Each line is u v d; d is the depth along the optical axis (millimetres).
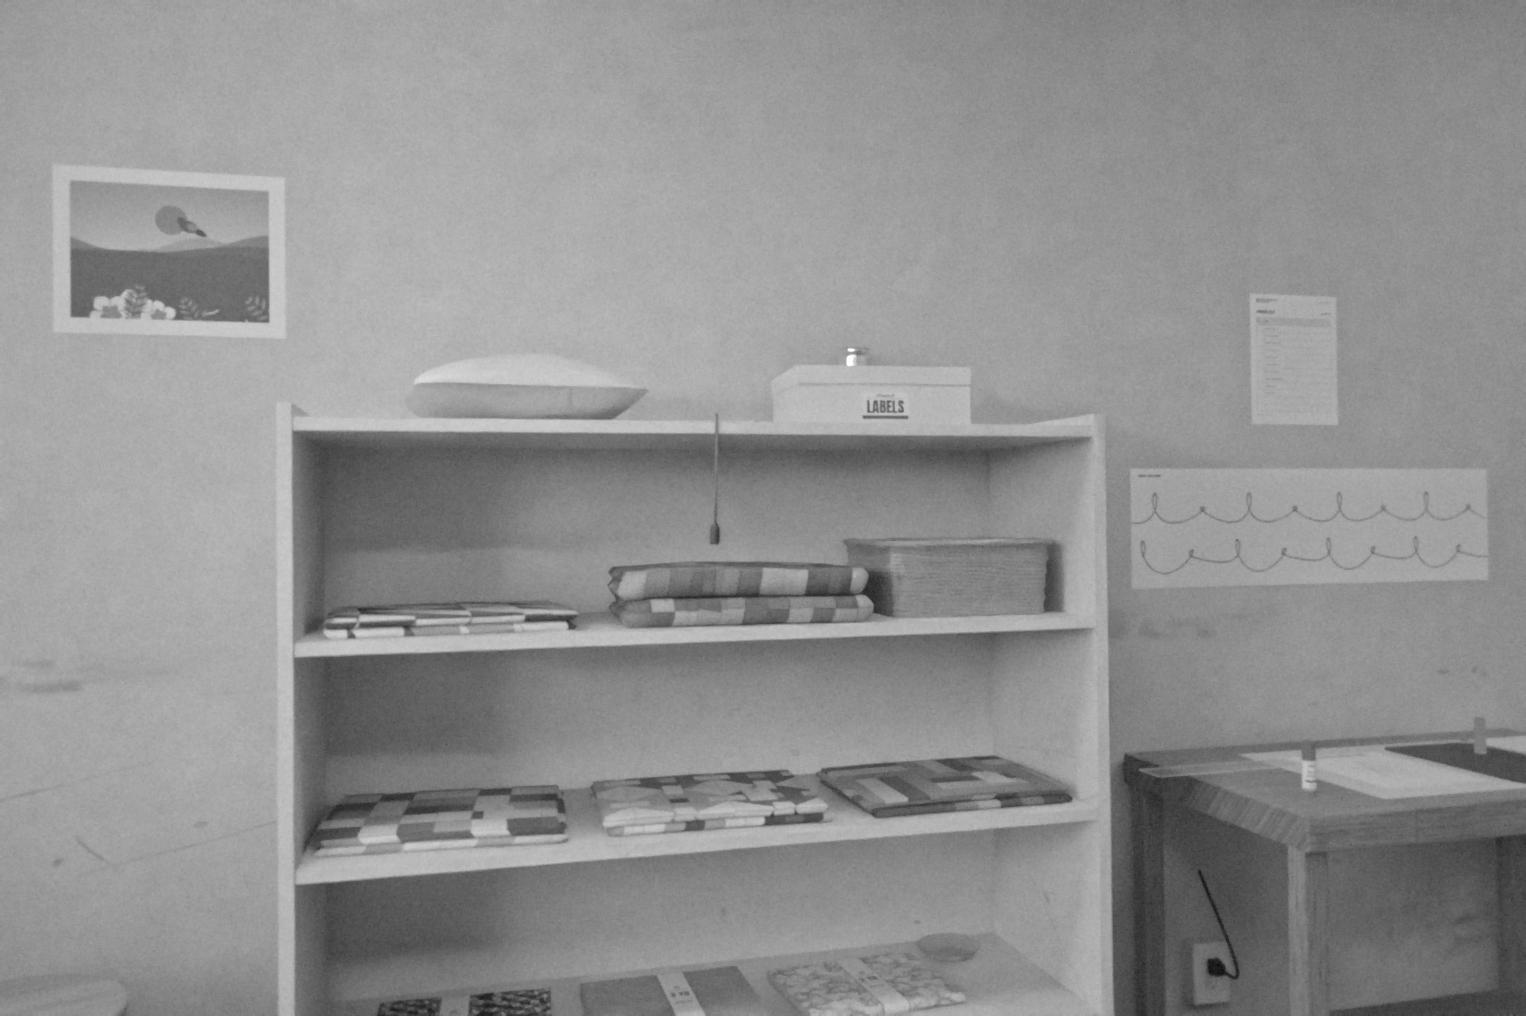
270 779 2066
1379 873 2624
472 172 2164
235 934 2049
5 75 1980
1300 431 2589
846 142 2341
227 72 2064
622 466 2212
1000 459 2345
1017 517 2275
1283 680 2571
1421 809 1984
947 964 2217
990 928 2382
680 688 2233
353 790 2088
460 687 2135
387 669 2105
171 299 2036
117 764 2008
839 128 2338
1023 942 2264
